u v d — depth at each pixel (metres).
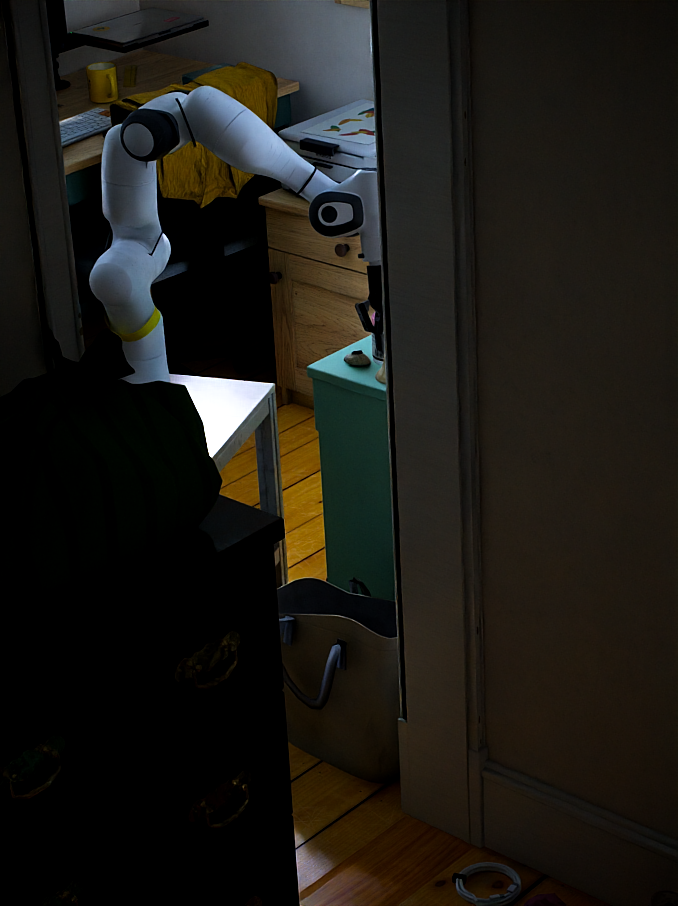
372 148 5.335
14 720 2.397
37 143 2.750
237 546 2.616
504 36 3.301
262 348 6.182
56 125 2.759
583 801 3.815
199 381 4.708
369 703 4.145
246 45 6.080
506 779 3.911
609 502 3.516
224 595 2.614
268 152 4.173
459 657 3.854
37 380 2.554
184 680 2.600
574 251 3.368
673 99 3.138
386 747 4.177
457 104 3.382
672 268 3.253
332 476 4.360
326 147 5.369
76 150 5.502
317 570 5.000
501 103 3.355
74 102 5.883
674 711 3.593
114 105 5.293
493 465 3.661
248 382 4.691
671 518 3.440
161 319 4.476
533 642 3.757
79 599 2.511
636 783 3.717
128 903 2.634
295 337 5.683
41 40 2.709
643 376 3.369
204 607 2.592
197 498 2.572
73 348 2.895
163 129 4.157
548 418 3.536
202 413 4.559
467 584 3.776
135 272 4.339
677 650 3.537
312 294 5.578
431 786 4.041
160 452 2.524
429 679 3.931
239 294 6.396
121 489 2.468
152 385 2.569
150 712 2.568
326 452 4.345
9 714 2.390
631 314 3.339
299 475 5.444
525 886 3.911
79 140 5.564
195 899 2.730
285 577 4.882
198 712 2.636
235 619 2.642
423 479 3.744
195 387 4.681
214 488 2.586
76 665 2.448
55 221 2.809
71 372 2.470
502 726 3.892
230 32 6.103
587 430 3.489
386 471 4.247
